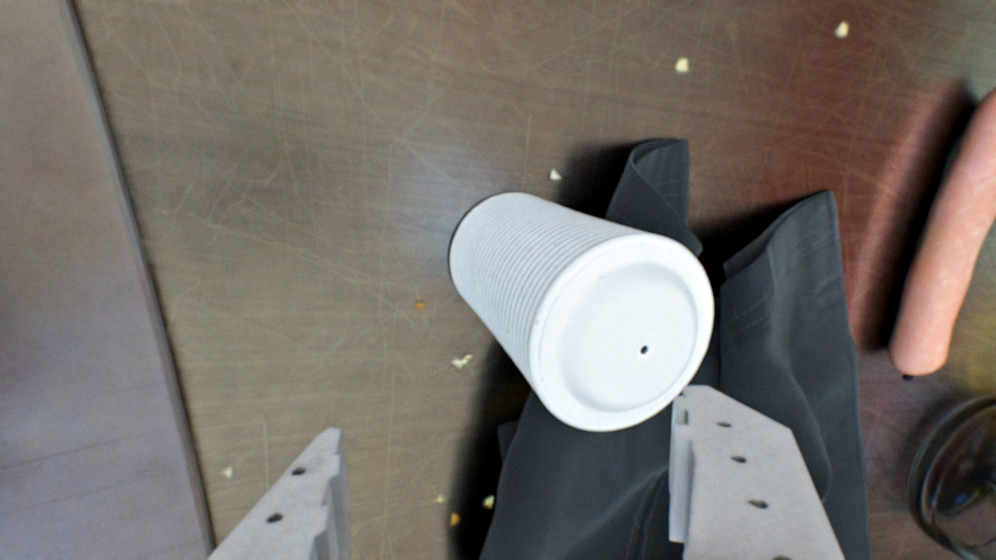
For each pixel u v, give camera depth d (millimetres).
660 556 240
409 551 231
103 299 158
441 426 220
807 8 225
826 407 295
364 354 200
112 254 156
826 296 272
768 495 81
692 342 147
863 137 255
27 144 143
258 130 168
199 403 185
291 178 175
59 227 150
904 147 265
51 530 171
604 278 136
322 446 97
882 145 260
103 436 168
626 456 230
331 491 89
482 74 187
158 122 159
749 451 91
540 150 202
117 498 175
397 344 203
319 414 200
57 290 154
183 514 183
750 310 223
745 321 224
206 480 193
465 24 180
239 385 187
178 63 157
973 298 316
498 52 187
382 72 175
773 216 250
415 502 226
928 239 276
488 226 181
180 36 156
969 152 265
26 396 159
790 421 226
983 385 342
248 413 191
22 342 155
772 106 233
